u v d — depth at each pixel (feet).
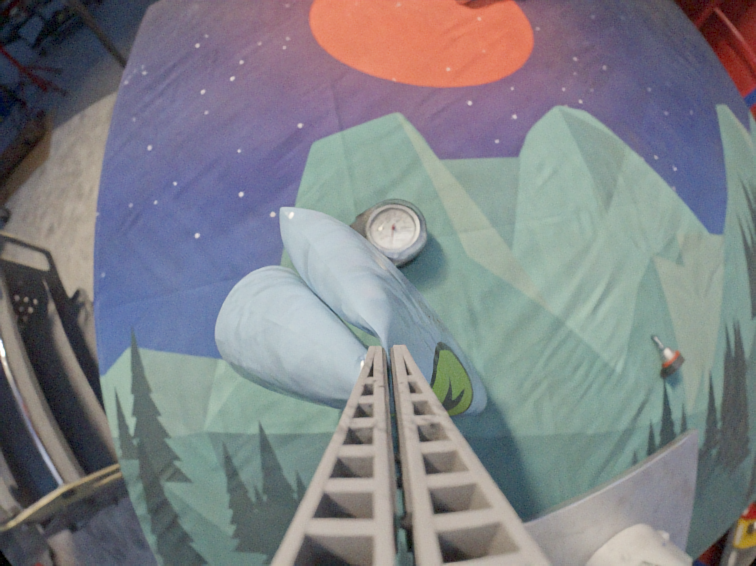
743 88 2.058
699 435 0.961
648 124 1.241
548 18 1.363
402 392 0.254
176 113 1.221
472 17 1.335
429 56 1.269
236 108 1.216
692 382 1.011
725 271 1.105
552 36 1.330
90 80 4.839
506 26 1.329
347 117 1.202
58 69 4.890
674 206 1.159
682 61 1.388
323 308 0.500
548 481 0.959
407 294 0.561
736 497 0.856
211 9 1.370
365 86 1.232
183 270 1.091
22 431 1.398
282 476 0.966
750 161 1.255
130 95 1.257
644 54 1.358
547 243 1.116
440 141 1.184
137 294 1.073
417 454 0.182
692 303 1.076
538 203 1.143
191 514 0.921
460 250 1.108
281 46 1.284
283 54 1.273
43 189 4.335
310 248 0.542
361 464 0.186
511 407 1.013
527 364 1.039
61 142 4.531
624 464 0.958
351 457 0.184
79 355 2.671
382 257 0.620
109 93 4.709
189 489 0.942
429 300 1.077
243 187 1.148
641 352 1.041
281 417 1.005
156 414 0.992
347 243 0.528
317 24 1.313
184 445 0.975
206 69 1.268
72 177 4.356
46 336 2.217
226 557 0.889
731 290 1.087
